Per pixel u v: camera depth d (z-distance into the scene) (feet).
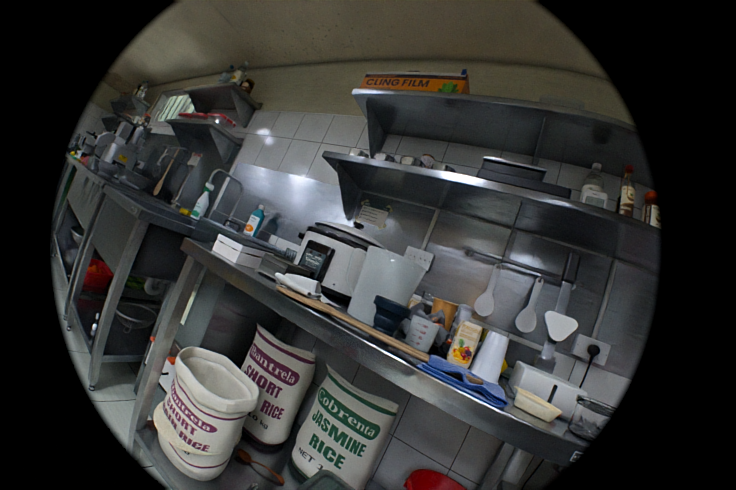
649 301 2.512
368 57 5.290
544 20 3.001
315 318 1.699
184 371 2.313
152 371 2.380
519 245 3.344
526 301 3.148
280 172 5.504
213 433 2.168
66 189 6.701
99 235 3.767
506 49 3.828
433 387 1.319
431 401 1.305
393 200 4.260
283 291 1.814
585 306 2.854
